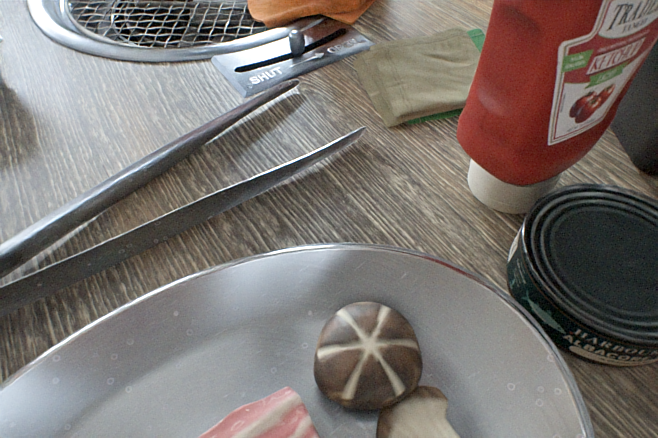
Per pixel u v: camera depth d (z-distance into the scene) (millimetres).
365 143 292
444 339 203
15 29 390
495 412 184
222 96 326
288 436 170
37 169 283
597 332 179
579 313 182
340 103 318
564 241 205
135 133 302
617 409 188
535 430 173
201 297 209
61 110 319
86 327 195
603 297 188
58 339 212
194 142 283
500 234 245
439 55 338
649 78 243
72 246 245
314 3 388
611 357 188
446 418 186
